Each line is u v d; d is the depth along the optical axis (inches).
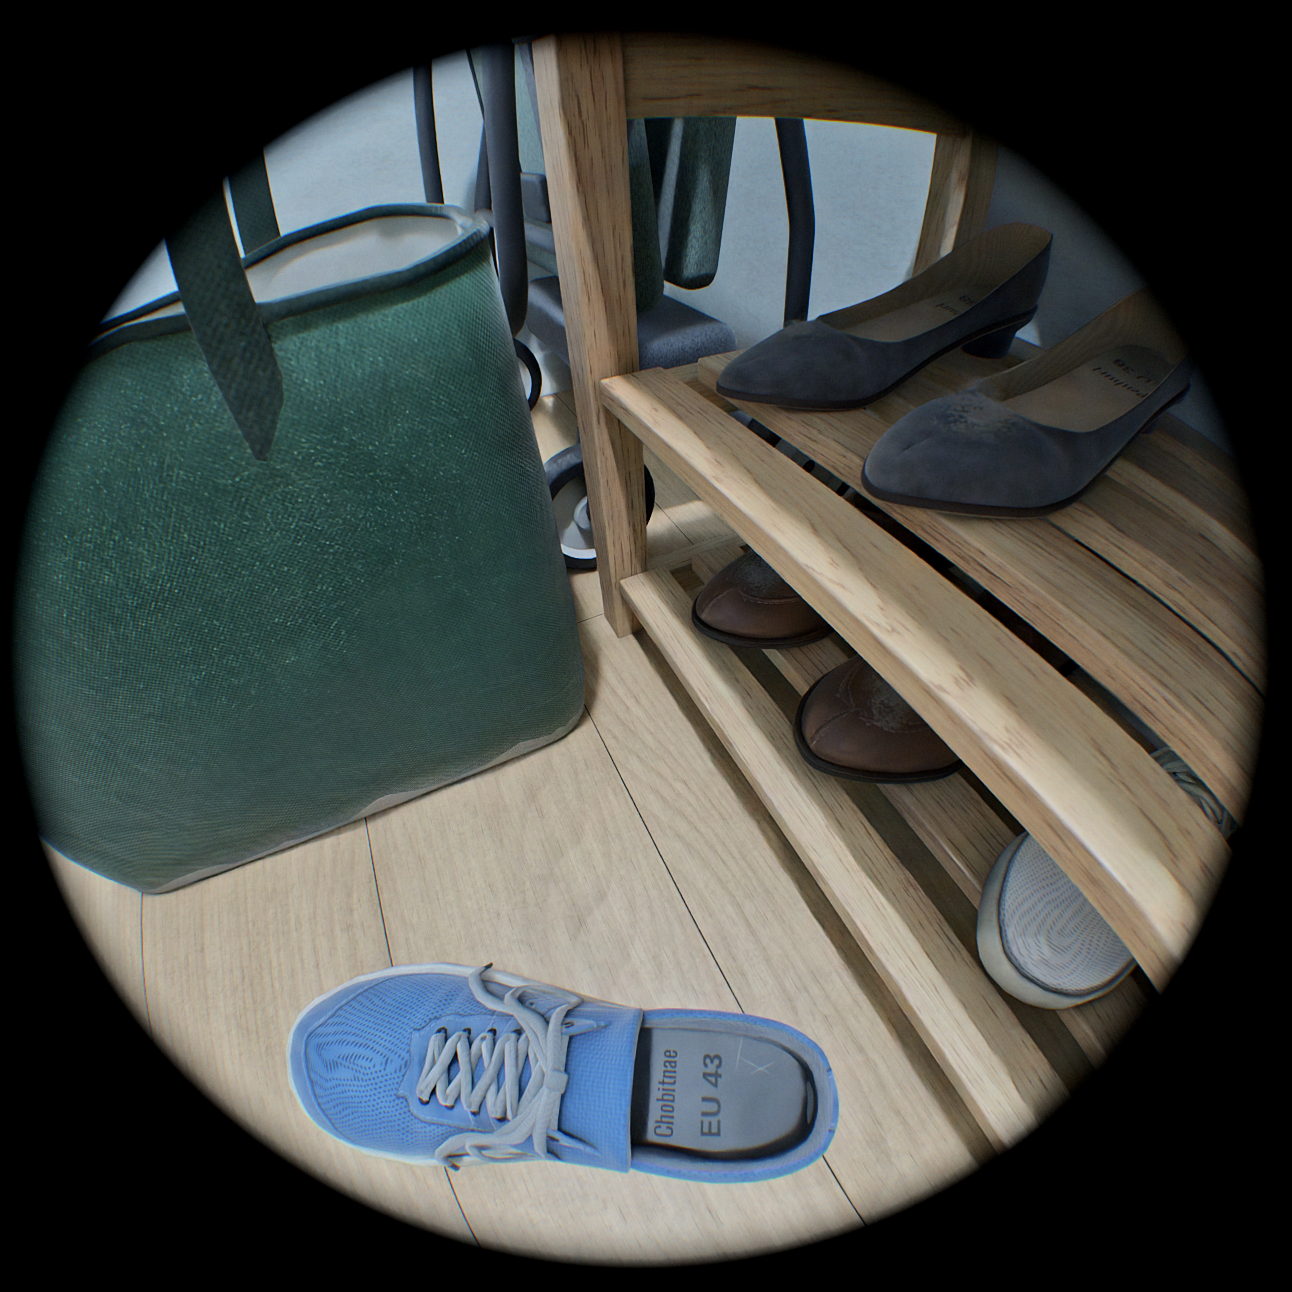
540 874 14.65
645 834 15.28
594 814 15.76
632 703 18.36
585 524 21.25
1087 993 8.51
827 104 10.67
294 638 10.34
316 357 7.48
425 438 9.03
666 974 12.83
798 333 11.57
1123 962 8.62
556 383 35.25
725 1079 10.31
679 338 19.31
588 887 14.36
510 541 11.24
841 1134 10.28
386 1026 10.33
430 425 8.95
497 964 13.12
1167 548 8.11
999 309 11.92
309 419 7.92
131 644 8.77
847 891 11.18
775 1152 9.19
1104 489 9.30
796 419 11.33
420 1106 9.12
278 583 9.46
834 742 12.27
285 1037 11.86
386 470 8.99
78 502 6.98
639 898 14.11
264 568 9.15
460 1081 9.05
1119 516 8.73
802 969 12.71
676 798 15.97
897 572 7.93
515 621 12.62
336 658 11.06
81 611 7.94
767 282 25.58
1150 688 6.38
